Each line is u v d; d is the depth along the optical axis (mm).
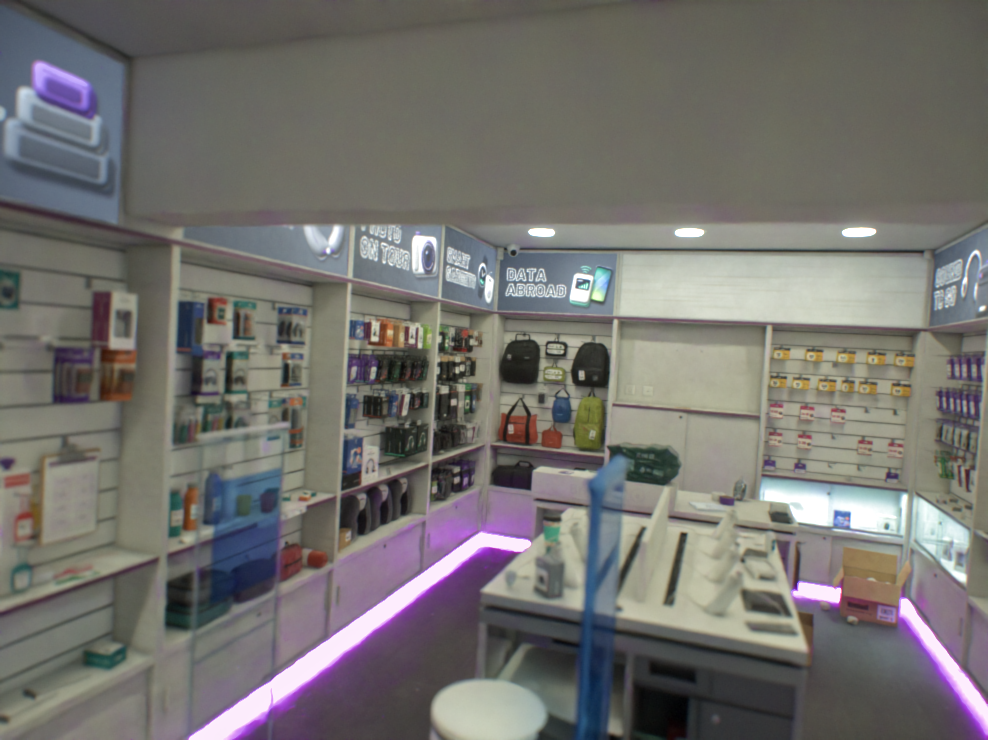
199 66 2185
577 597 2407
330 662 3675
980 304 3948
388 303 4596
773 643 2109
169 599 2828
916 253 4955
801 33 1602
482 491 6062
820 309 5176
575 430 5930
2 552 2021
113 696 2420
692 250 5502
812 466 5404
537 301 5912
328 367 3725
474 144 1878
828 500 5370
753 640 2123
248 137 2126
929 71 1517
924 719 3443
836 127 1581
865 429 5277
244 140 2131
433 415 4902
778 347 5381
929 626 4424
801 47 1603
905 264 4985
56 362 2250
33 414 2266
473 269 5491
